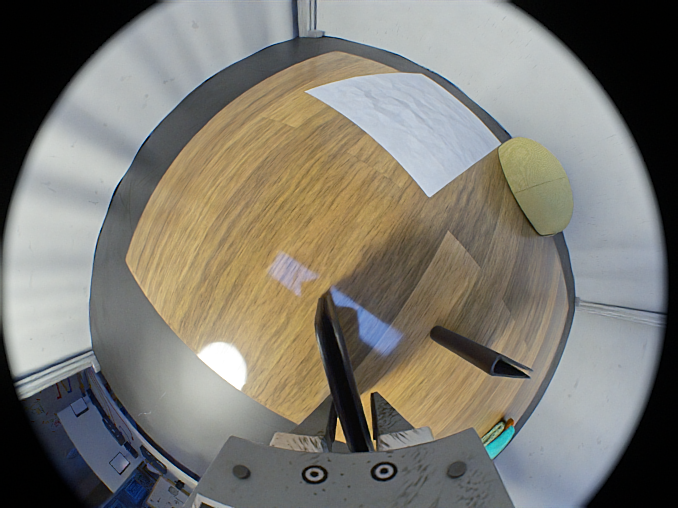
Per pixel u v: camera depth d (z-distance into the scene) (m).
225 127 0.141
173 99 0.100
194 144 0.139
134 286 0.148
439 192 0.162
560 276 0.194
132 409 0.155
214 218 0.151
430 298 0.168
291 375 0.165
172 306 0.153
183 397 0.162
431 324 0.170
